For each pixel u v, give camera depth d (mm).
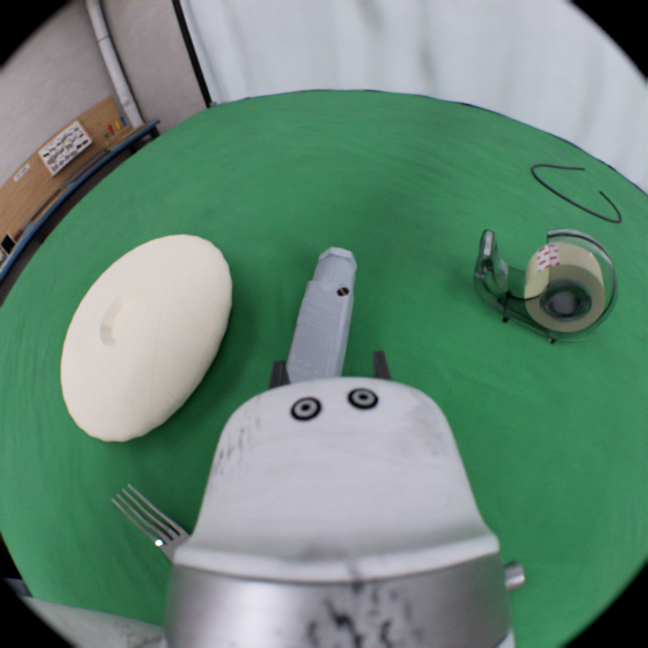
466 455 117
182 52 989
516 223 198
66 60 604
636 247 162
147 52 981
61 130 1037
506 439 116
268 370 160
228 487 53
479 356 144
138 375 141
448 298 168
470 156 271
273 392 76
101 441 144
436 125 337
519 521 88
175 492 124
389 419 61
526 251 180
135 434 128
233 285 200
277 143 344
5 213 894
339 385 72
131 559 96
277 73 551
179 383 138
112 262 257
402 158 274
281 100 537
